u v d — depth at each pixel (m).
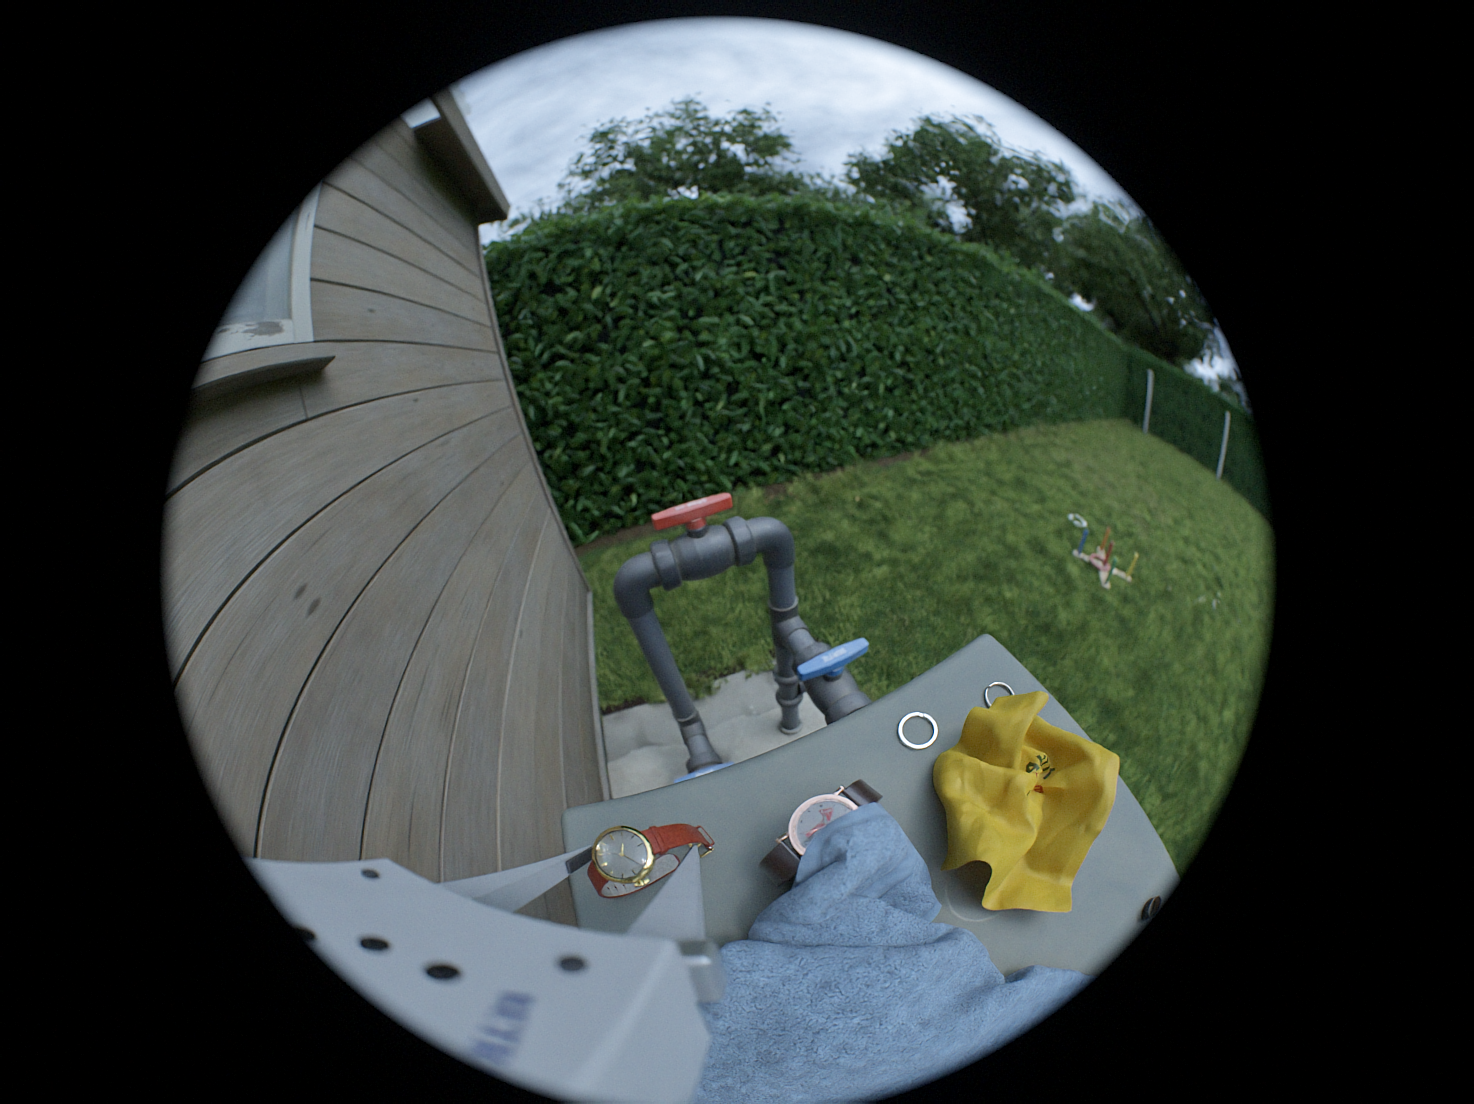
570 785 0.688
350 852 0.104
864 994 0.056
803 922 0.095
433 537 0.494
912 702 0.236
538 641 0.875
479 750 0.430
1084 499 1.614
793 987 0.070
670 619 1.455
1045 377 2.616
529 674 0.744
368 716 0.230
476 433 0.765
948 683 0.239
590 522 2.241
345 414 0.256
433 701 0.370
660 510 2.295
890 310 1.943
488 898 0.068
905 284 1.774
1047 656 0.882
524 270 1.211
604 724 1.077
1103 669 0.707
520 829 0.415
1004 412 2.692
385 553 0.348
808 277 1.660
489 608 0.656
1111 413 3.680
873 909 0.104
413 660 0.357
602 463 2.043
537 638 0.875
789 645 0.655
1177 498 1.244
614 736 1.034
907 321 1.961
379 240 0.194
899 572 1.451
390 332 0.338
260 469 0.108
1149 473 1.733
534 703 0.708
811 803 0.154
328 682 0.185
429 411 0.516
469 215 0.575
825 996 0.061
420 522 0.464
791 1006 0.060
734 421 2.164
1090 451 2.280
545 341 1.505
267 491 0.123
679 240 1.402
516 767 0.511
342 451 0.258
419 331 0.445
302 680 0.148
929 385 2.308
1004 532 1.519
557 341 1.551
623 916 0.138
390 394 0.371
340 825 0.113
